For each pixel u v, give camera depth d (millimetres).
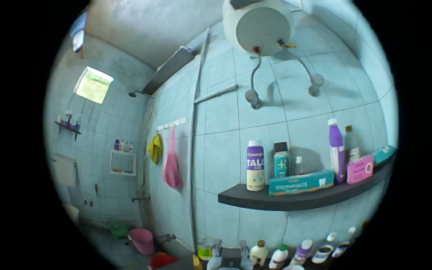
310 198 138
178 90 884
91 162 588
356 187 64
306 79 326
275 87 402
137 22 704
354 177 86
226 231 329
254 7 194
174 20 874
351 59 168
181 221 484
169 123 809
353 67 167
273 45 332
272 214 269
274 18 216
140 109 1410
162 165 736
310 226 162
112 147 930
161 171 728
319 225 140
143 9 555
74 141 393
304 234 157
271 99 402
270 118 386
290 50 388
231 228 325
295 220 210
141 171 1031
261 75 455
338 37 199
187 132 645
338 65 227
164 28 955
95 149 690
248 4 191
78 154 421
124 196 860
